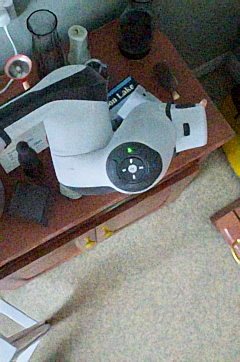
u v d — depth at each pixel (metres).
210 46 1.687
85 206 0.953
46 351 1.583
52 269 1.673
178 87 1.033
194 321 1.591
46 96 0.514
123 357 1.565
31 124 0.507
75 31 0.972
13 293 1.652
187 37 1.503
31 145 1.001
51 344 1.589
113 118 0.998
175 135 0.603
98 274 1.660
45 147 0.998
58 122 0.548
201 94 1.025
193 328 1.584
